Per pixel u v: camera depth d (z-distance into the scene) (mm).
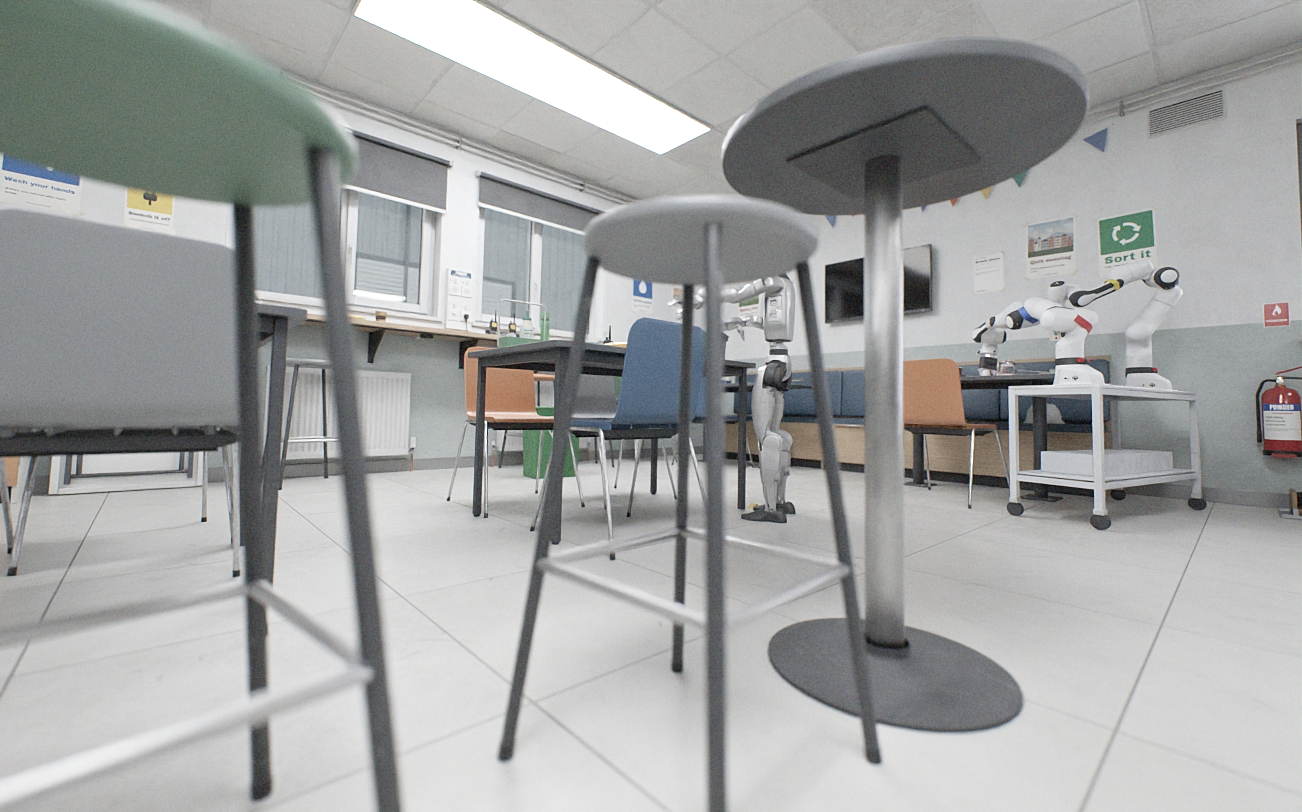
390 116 4032
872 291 1085
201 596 610
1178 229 3466
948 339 4447
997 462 3763
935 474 4095
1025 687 990
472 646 1113
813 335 793
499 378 2970
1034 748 807
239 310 615
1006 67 819
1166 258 3501
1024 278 4075
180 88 386
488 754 768
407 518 2354
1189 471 2946
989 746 810
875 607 1048
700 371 2110
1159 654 1139
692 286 953
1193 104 3439
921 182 1230
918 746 807
